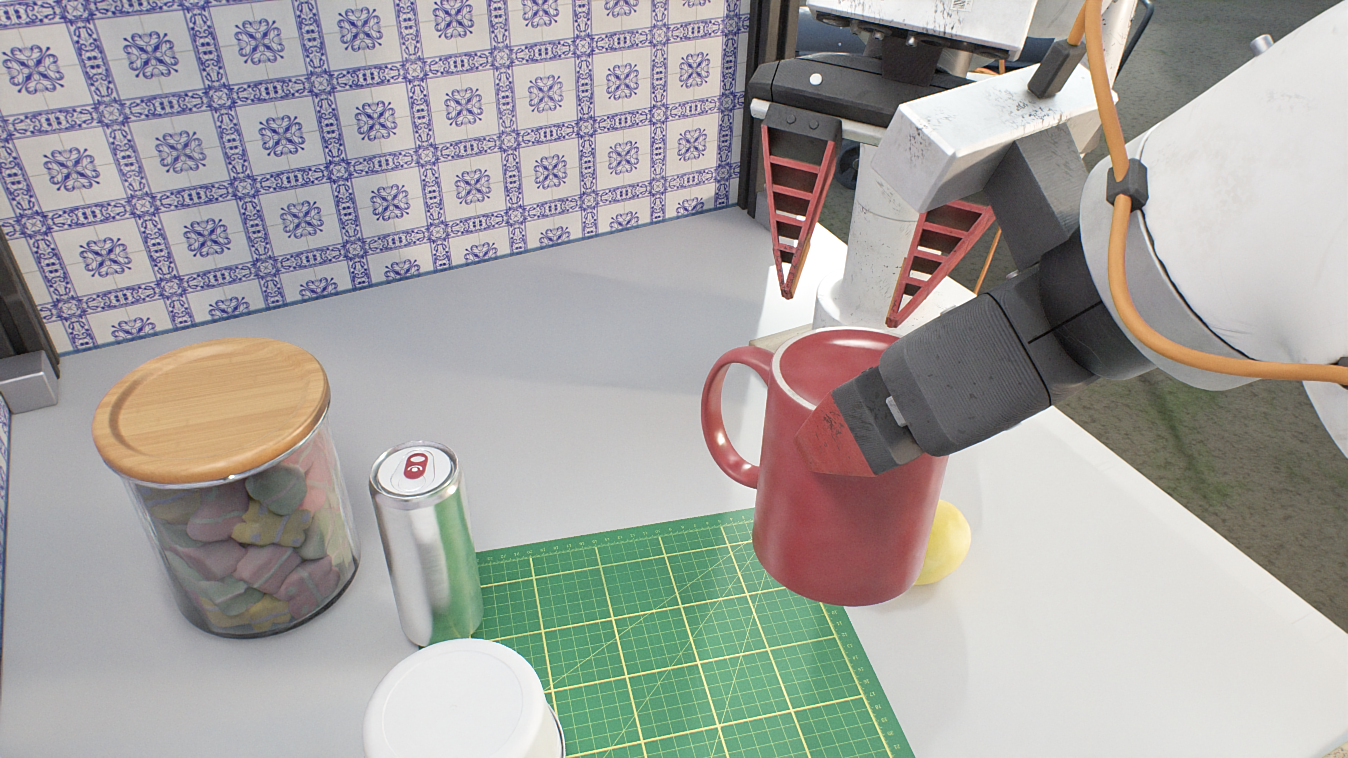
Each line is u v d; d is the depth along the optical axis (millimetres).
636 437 855
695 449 844
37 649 664
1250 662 679
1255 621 708
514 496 792
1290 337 238
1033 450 854
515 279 1059
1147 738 630
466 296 1030
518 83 989
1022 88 314
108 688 641
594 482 808
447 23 923
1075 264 291
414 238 1031
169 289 940
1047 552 757
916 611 708
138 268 916
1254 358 255
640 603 704
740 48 1088
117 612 690
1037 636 693
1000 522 782
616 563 734
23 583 709
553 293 1039
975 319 293
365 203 984
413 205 1010
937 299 881
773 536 430
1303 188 219
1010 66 2946
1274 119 223
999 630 696
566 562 734
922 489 401
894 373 293
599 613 696
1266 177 225
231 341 667
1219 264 239
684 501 793
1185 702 652
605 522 772
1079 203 307
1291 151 220
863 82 453
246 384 636
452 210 1033
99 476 799
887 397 305
